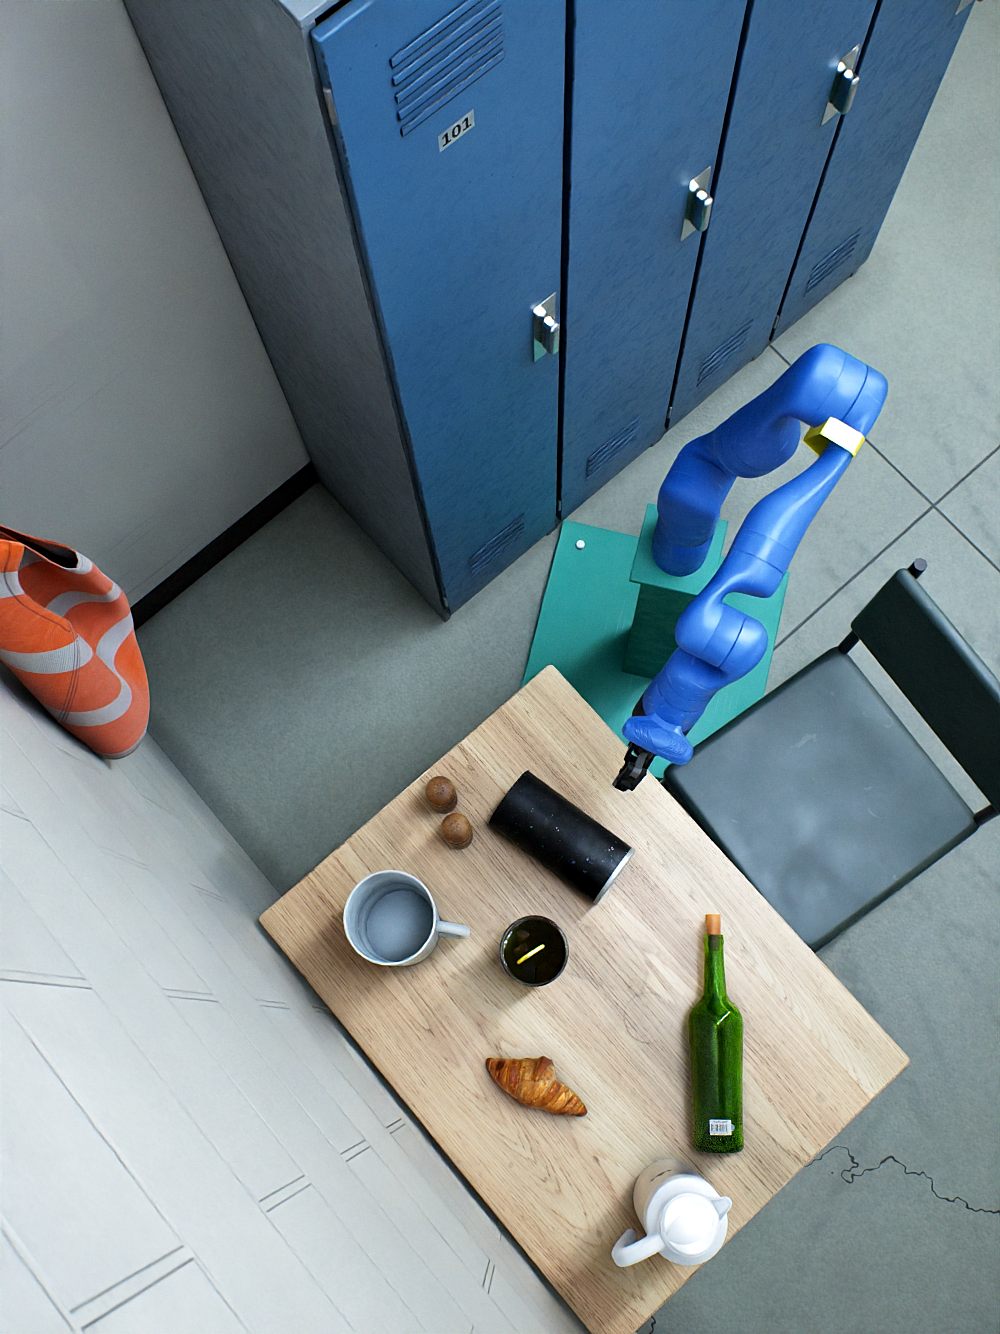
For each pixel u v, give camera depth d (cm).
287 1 122.3
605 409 259.3
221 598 302.5
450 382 199.8
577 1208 200.1
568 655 296.1
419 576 284.8
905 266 318.6
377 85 133.9
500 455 238.1
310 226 166.0
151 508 266.0
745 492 305.7
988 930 280.9
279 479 295.6
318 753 293.3
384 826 214.7
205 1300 75.1
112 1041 96.5
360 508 286.7
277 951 213.7
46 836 127.5
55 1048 84.4
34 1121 72.5
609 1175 201.1
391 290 166.8
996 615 297.4
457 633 299.2
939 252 319.3
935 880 283.6
